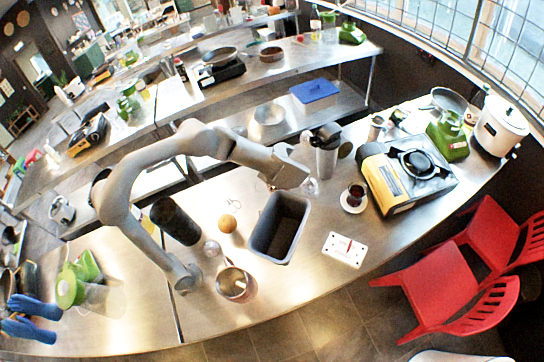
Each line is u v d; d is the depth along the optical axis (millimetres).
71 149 1188
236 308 609
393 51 1545
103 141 1279
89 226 1840
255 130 1951
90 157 1212
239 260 703
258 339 1155
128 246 781
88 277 620
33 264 713
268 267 677
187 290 640
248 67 1478
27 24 2730
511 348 590
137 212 720
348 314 1170
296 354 1070
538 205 701
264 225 645
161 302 636
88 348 513
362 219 722
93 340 537
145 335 563
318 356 1043
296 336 1140
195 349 1136
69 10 4250
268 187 779
